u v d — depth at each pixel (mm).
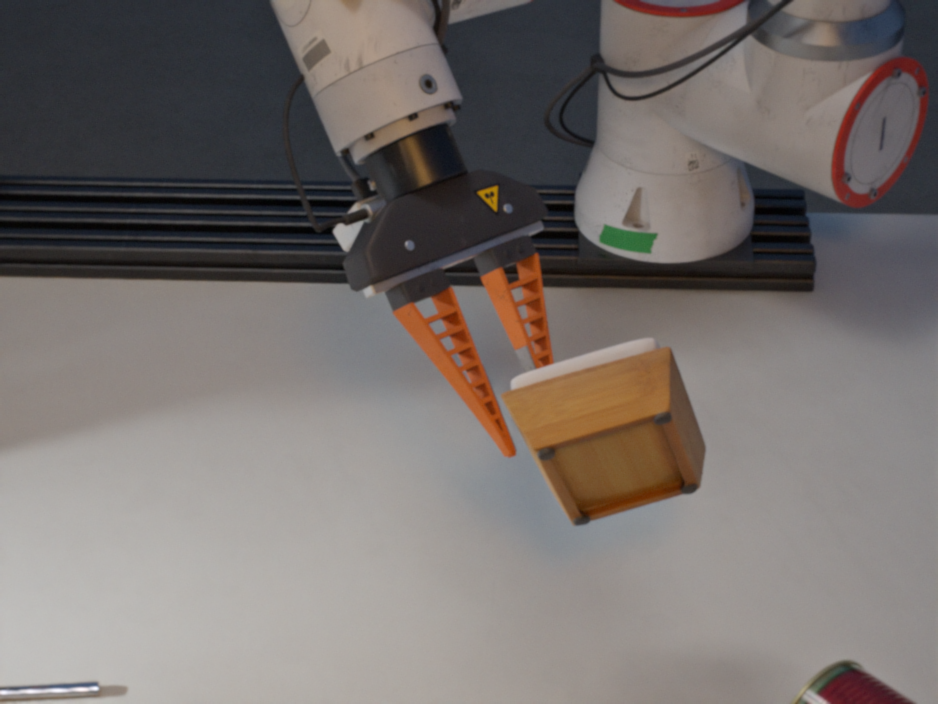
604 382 1114
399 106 1123
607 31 1583
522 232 1187
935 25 4059
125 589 1374
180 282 1690
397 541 1413
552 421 1116
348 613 1353
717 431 1515
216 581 1380
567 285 1676
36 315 1650
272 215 1724
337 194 1747
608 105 1614
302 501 1451
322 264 1682
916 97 1516
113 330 1632
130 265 1689
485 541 1413
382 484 1466
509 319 1172
